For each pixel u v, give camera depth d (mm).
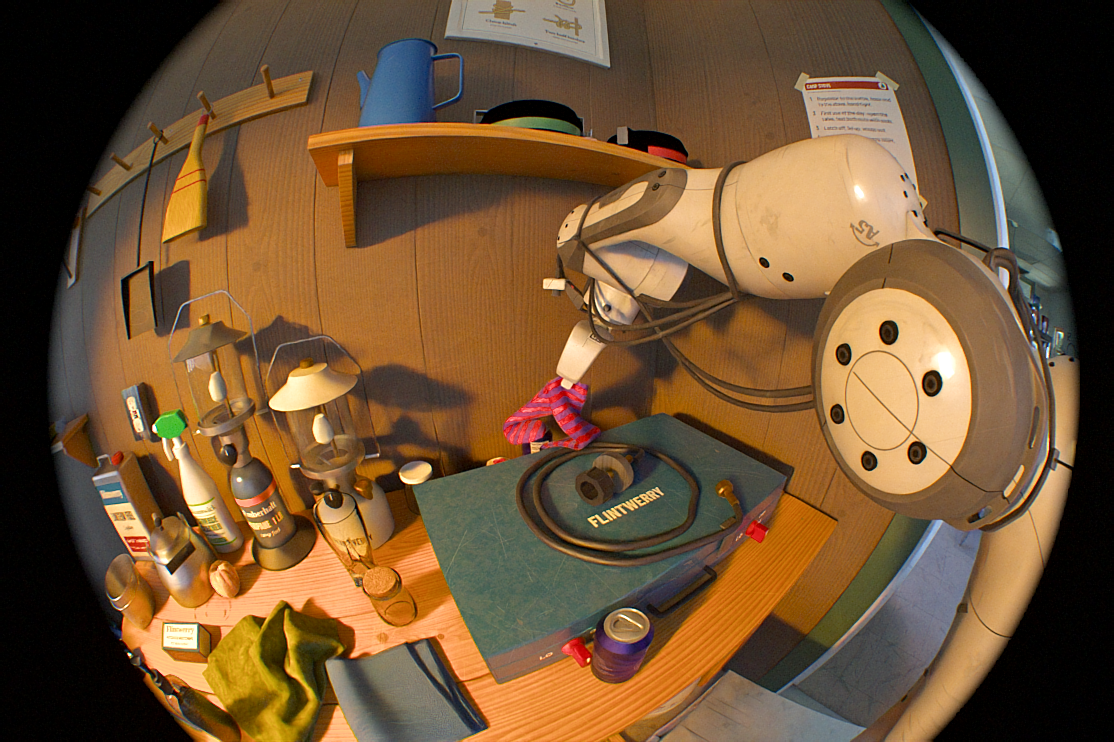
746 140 526
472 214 588
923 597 670
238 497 353
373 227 503
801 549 455
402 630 348
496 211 609
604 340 394
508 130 369
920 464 57
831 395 96
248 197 344
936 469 52
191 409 373
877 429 72
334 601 364
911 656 429
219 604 250
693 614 382
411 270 566
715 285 723
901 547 353
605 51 550
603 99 619
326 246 468
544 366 773
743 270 209
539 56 507
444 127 328
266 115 288
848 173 100
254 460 399
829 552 525
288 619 268
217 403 412
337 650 276
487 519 452
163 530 219
